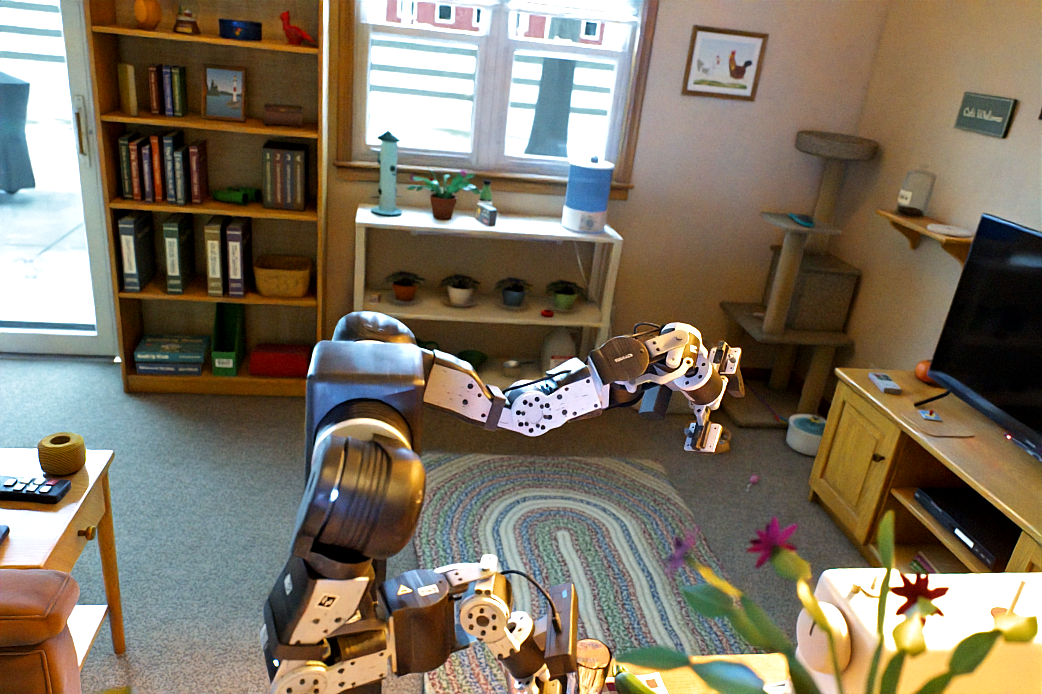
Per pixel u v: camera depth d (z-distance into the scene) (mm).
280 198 3103
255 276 3201
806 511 2970
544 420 1017
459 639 890
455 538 2570
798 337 3425
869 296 3448
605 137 3505
